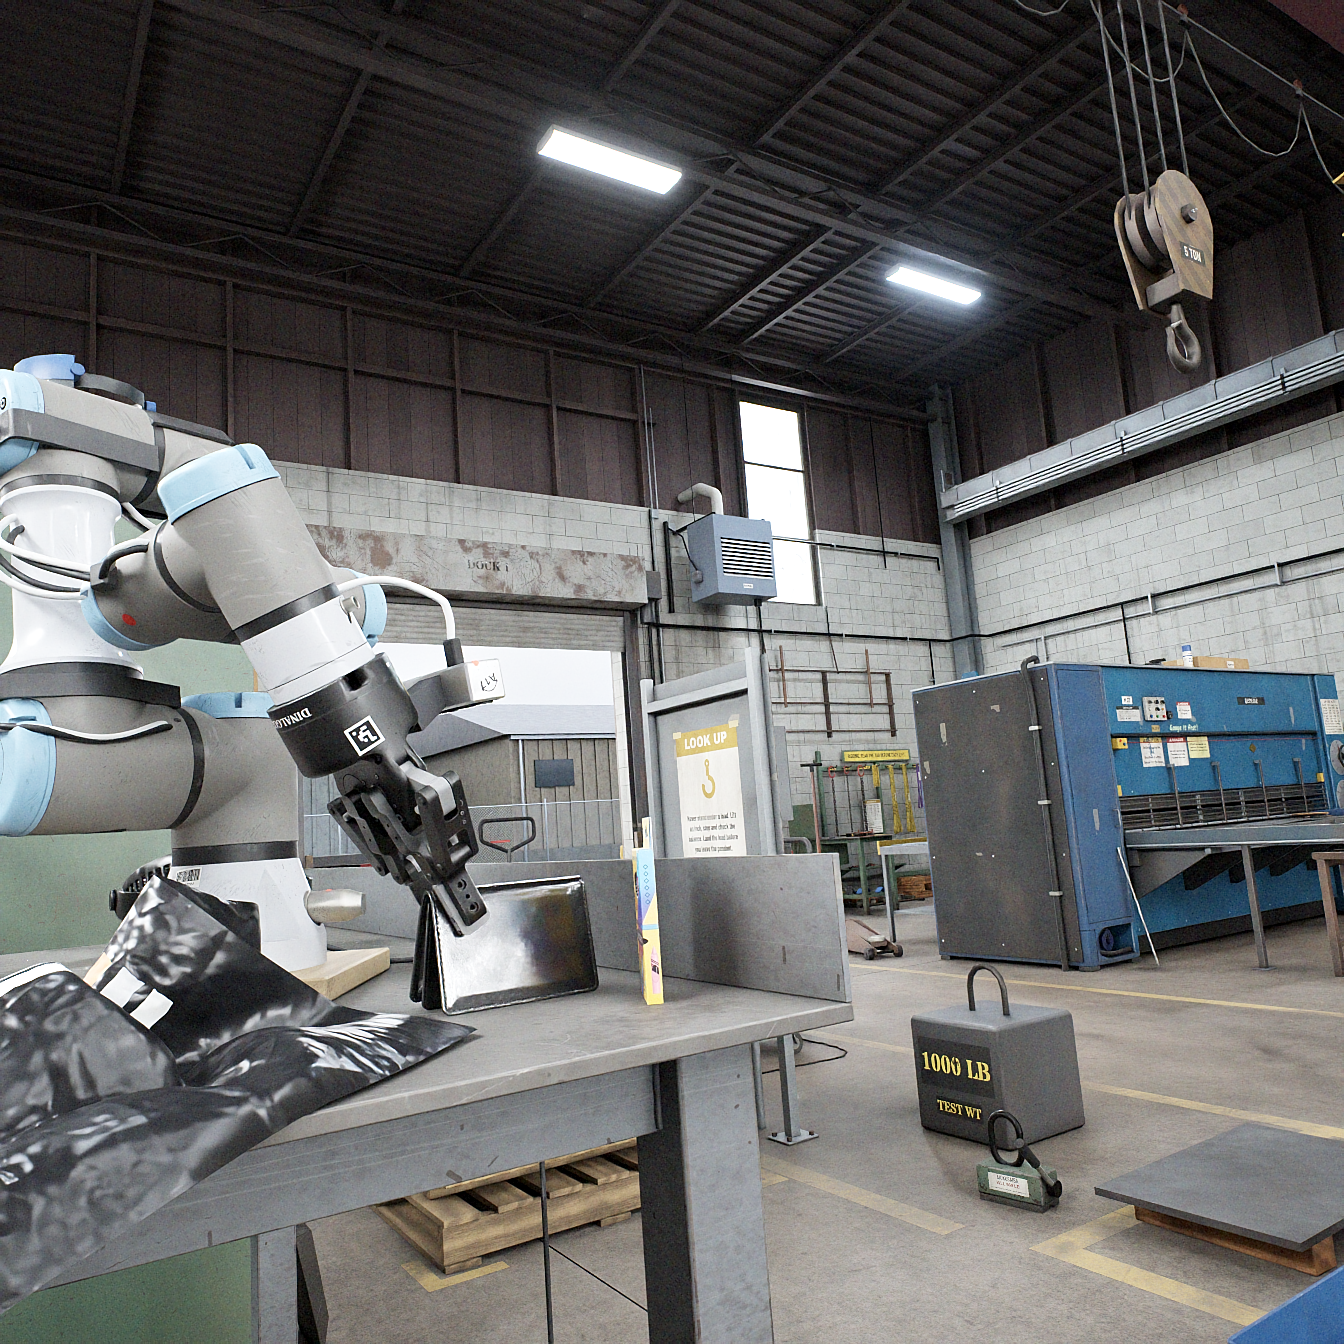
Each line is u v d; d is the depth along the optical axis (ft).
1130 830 23.494
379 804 1.962
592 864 2.618
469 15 25.898
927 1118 11.808
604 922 2.561
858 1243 8.841
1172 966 21.814
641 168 28.437
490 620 36.060
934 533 50.369
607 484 40.492
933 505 50.662
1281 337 37.857
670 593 40.382
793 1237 9.067
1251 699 27.181
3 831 2.127
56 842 5.260
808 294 40.069
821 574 45.251
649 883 1.998
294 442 34.067
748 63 28.240
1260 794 26.726
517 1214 9.247
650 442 41.957
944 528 49.327
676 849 14.194
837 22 26.877
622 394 41.589
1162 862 22.711
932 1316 7.473
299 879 2.566
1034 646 46.081
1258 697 27.386
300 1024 1.766
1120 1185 8.776
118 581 1.989
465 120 29.670
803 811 40.717
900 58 28.281
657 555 40.671
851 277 39.591
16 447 2.302
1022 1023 11.285
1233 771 26.401
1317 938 24.272
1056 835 22.556
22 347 30.184
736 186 30.465
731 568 39.161
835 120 30.804
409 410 36.467
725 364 44.827
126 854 5.420
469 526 36.488
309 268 35.320
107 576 1.955
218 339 32.949
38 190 30.215
